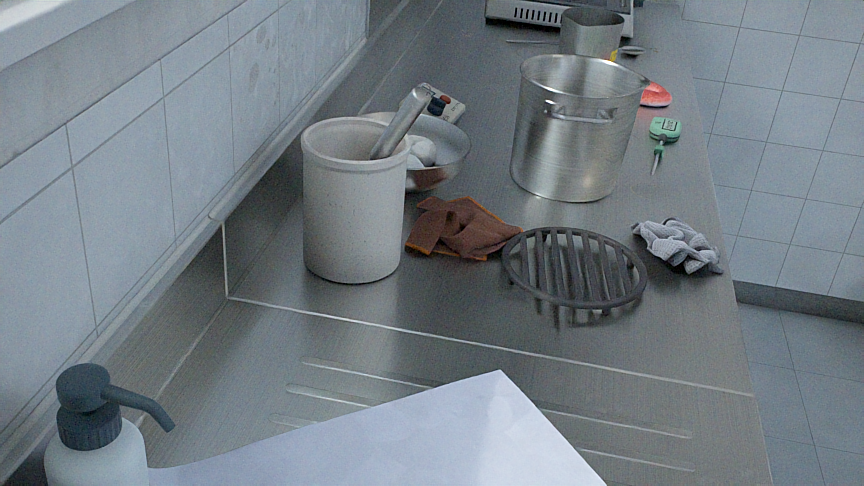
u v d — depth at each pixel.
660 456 0.808
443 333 0.947
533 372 0.902
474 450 0.794
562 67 1.296
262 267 1.028
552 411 0.850
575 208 1.223
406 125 0.904
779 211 2.458
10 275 0.592
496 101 1.549
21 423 0.636
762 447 0.833
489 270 1.064
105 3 0.619
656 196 1.276
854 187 2.380
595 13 1.650
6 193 0.572
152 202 0.786
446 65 1.691
